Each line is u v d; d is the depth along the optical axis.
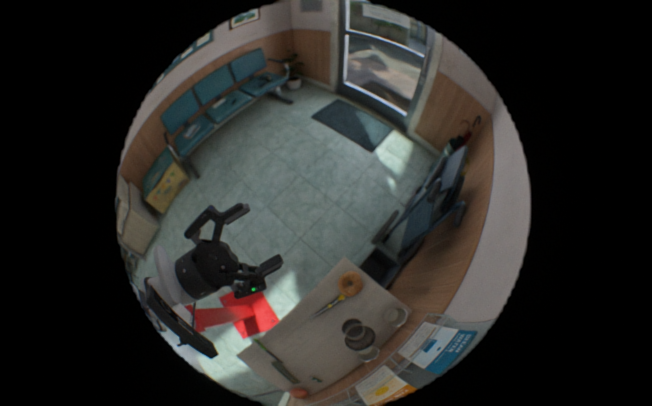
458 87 0.993
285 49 1.835
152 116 1.017
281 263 0.274
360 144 1.884
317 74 2.140
